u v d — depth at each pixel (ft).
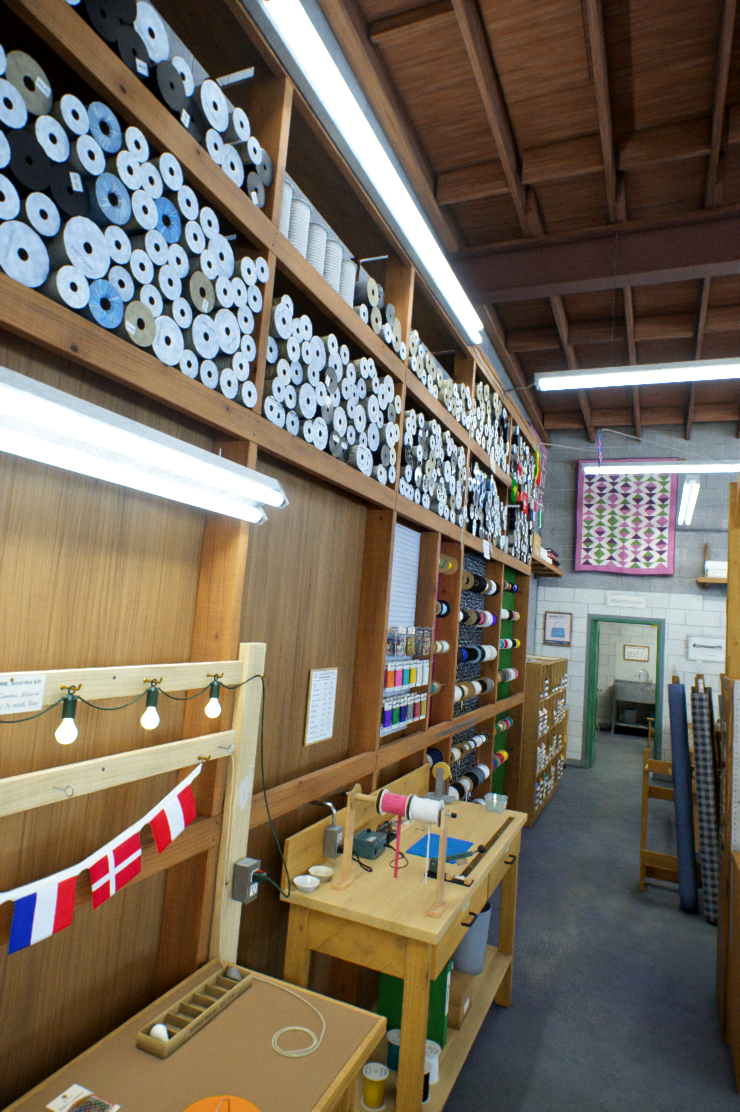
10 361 4.574
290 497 8.053
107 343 4.792
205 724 6.245
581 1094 8.636
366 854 8.319
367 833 8.635
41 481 4.828
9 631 4.625
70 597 5.095
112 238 4.800
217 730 6.183
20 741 4.730
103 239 4.690
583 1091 8.695
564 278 16.078
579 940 12.943
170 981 6.032
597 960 12.208
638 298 19.970
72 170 4.502
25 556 4.725
